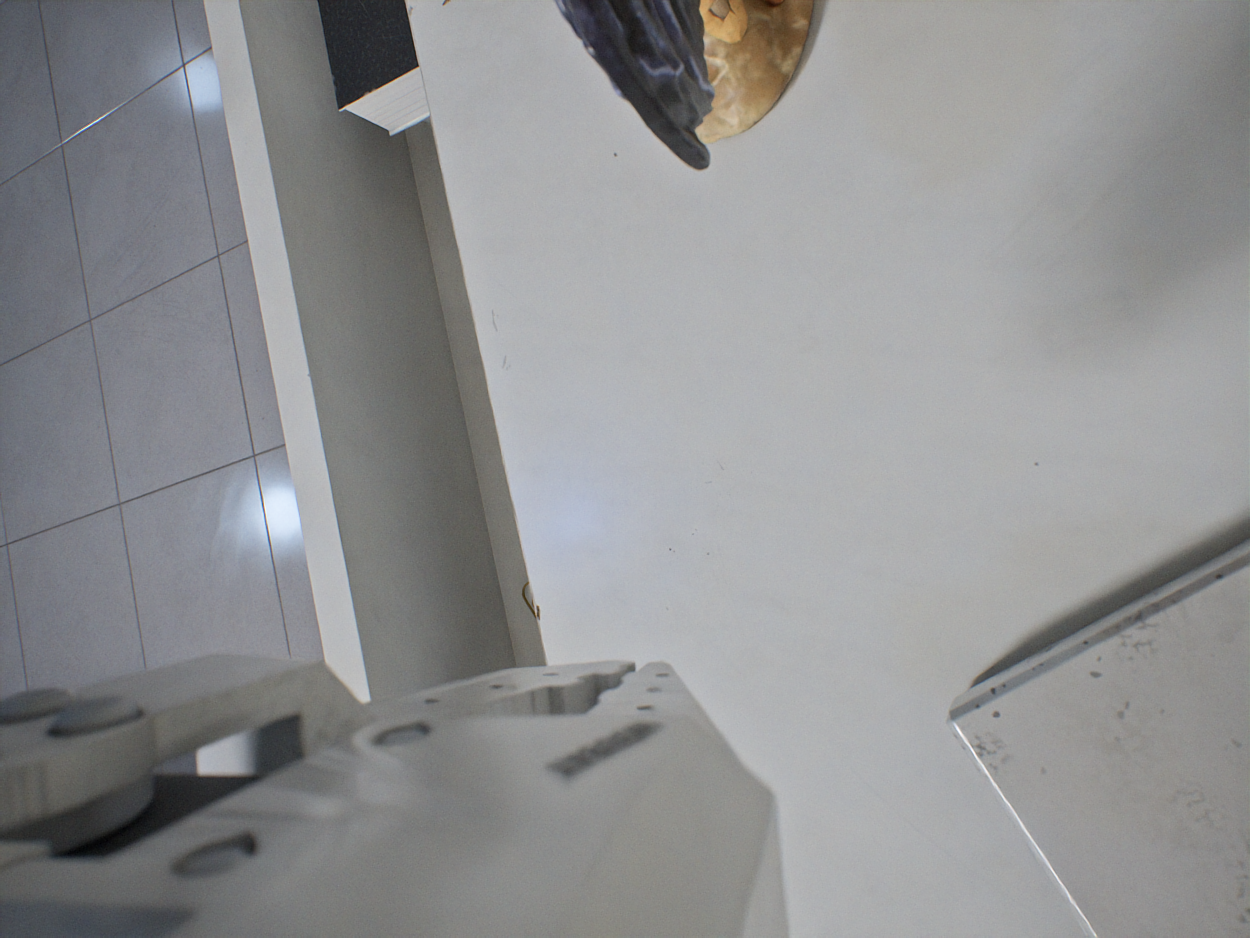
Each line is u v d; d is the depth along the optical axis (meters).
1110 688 0.144
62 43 1.520
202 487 1.360
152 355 1.413
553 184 0.207
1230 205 0.150
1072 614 0.159
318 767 0.063
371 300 0.308
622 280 0.199
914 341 0.172
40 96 1.546
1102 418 0.158
